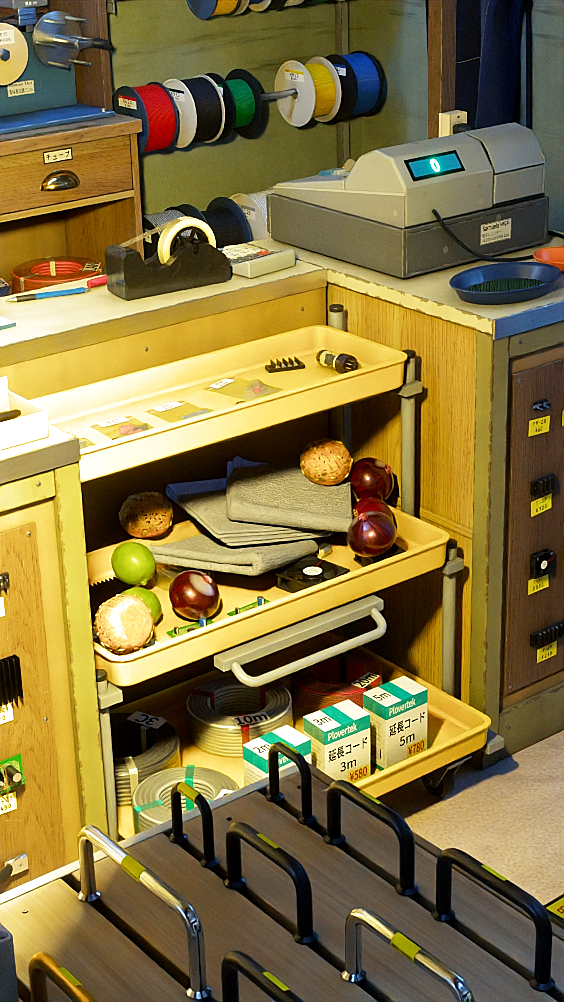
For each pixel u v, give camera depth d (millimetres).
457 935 863
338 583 2538
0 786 2233
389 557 2641
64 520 2163
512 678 2830
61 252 4352
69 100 4072
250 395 2603
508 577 2746
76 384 2587
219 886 907
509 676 2823
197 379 2660
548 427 2695
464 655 2819
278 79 4515
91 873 893
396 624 2947
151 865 926
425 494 2790
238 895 899
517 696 2860
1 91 3955
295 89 4467
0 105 3964
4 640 2171
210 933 870
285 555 2575
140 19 4300
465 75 4347
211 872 918
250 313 2753
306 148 4747
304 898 851
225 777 2509
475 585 2730
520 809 2734
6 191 3826
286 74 4482
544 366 2648
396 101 4700
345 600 2560
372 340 2795
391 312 2738
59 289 2751
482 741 2701
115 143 3964
